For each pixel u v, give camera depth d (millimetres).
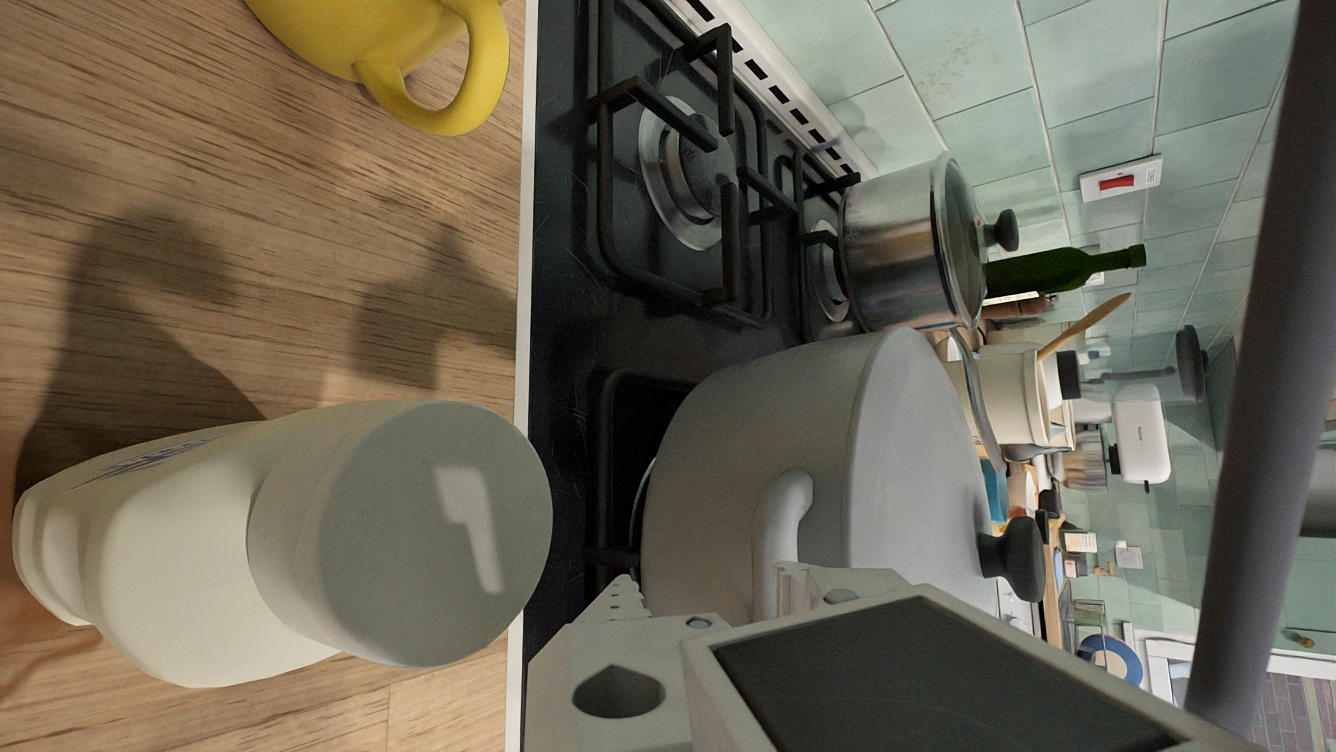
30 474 156
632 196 391
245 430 106
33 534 132
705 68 487
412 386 244
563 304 330
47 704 154
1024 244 1021
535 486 106
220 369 192
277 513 85
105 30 178
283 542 82
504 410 280
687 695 62
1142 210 893
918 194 538
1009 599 2185
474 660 254
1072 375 1175
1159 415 1766
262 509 89
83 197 170
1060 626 2109
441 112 203
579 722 69
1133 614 2421
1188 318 1542
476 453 97
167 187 186
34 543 131
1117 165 754
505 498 101
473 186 279
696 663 57
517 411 298
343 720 210
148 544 89
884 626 60
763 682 52
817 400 263
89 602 92
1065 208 883
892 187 561
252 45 210
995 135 688
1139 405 1797
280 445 98
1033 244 1022
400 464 87
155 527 89
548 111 336
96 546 91
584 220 351
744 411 285
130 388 174
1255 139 707
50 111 166
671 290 390
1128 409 1811
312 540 78
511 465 103
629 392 367
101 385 169
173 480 91
